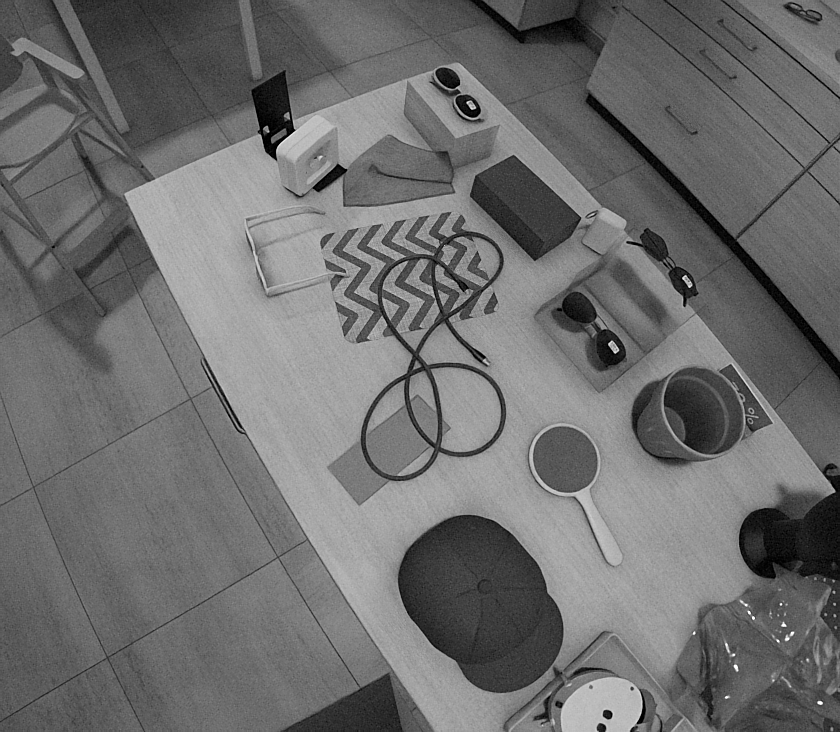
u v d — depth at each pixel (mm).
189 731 1290
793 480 816
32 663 1305
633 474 795
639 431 809
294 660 1402
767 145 1721
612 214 875
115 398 1647
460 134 919
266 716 1332
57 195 1938
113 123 2113
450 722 634
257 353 813
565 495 762
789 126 1614
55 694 1282
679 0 1700
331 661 1412
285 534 1543
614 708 595
